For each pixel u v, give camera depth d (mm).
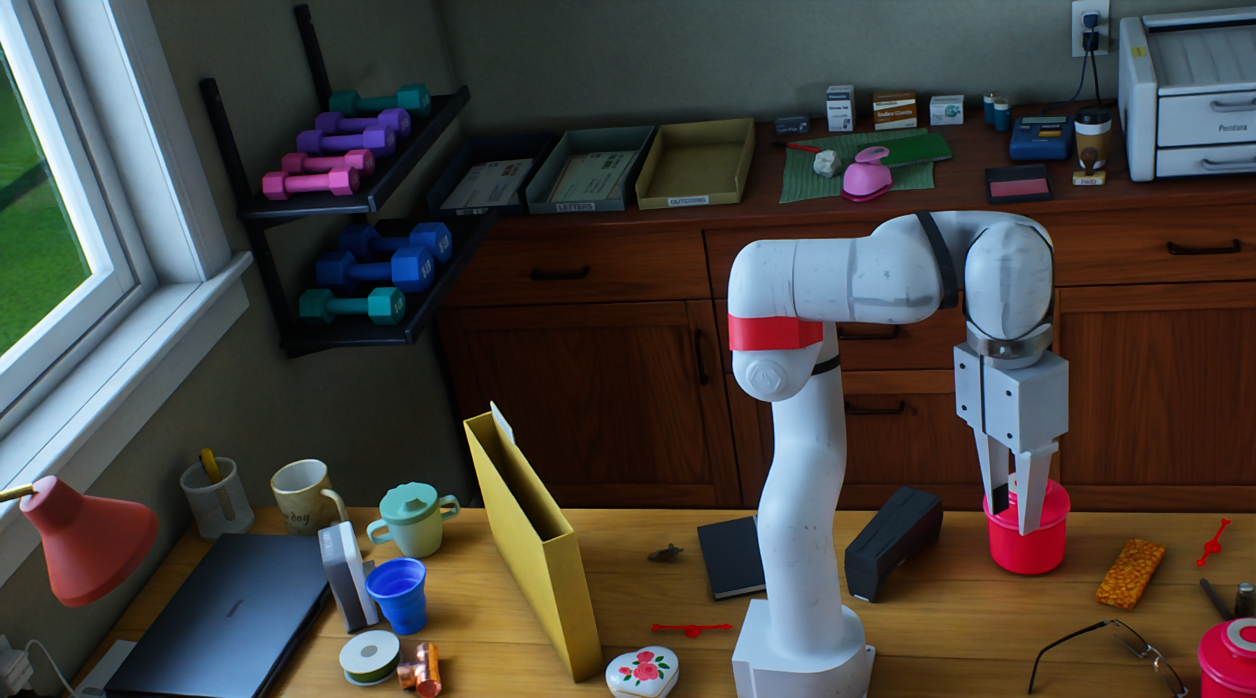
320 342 2350
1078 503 2874
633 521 1969
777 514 1485
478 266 2890
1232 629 1456
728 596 1797
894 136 2883
